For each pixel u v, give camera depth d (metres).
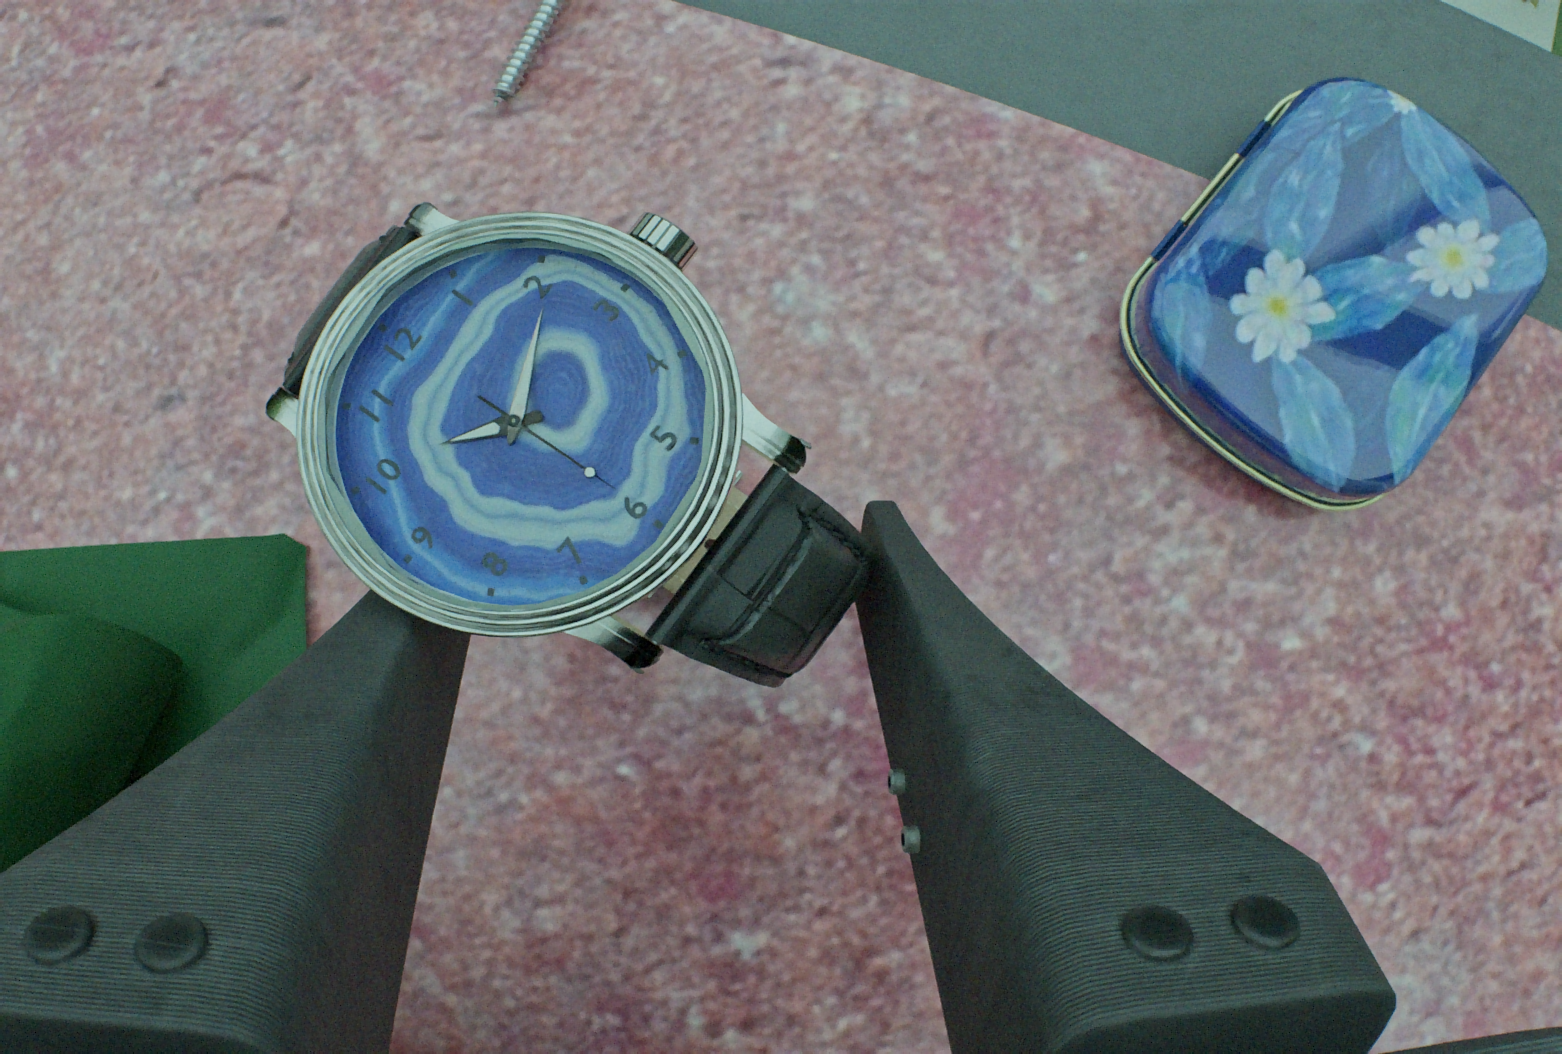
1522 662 0.150
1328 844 0.149
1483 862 0.148
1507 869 0.148
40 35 0.164
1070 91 0.158
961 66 0.159
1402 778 0.149
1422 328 0.136
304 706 0.084
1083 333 0.155
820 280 0.157
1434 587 0.151
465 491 0.099
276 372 0.158
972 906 0.080
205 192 0.161
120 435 0.159
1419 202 0.138
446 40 0.161
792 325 0.156
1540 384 0.152
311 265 0.159
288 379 0.103
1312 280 0.137
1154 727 0.151
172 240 0.160
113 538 0.158
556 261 0.100
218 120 0.162
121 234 0.161
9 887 0.063
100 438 0.159
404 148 0.160
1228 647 0.151
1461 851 0.148
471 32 0.161
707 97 0.159
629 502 0.098
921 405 0.155
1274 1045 0.064
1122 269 0.155
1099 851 0.072
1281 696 0.151
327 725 0.082
